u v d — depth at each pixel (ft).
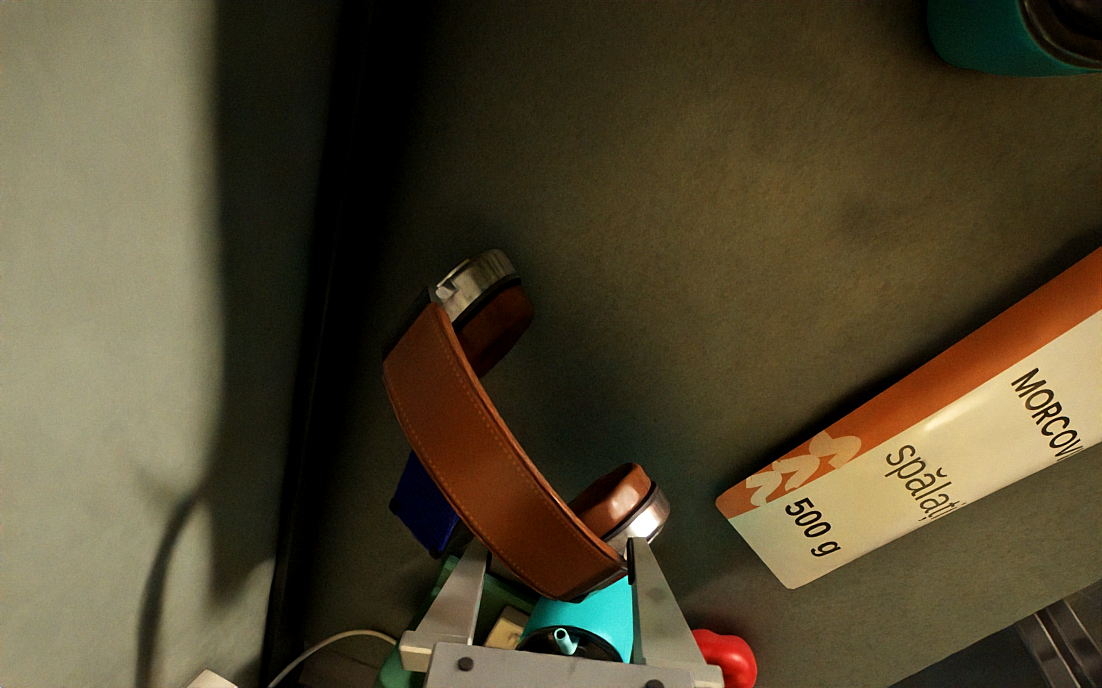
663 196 1.057
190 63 0.732
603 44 0.954
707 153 0.994
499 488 0.745
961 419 0.980
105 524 1.067
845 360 1.116
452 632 0.736
